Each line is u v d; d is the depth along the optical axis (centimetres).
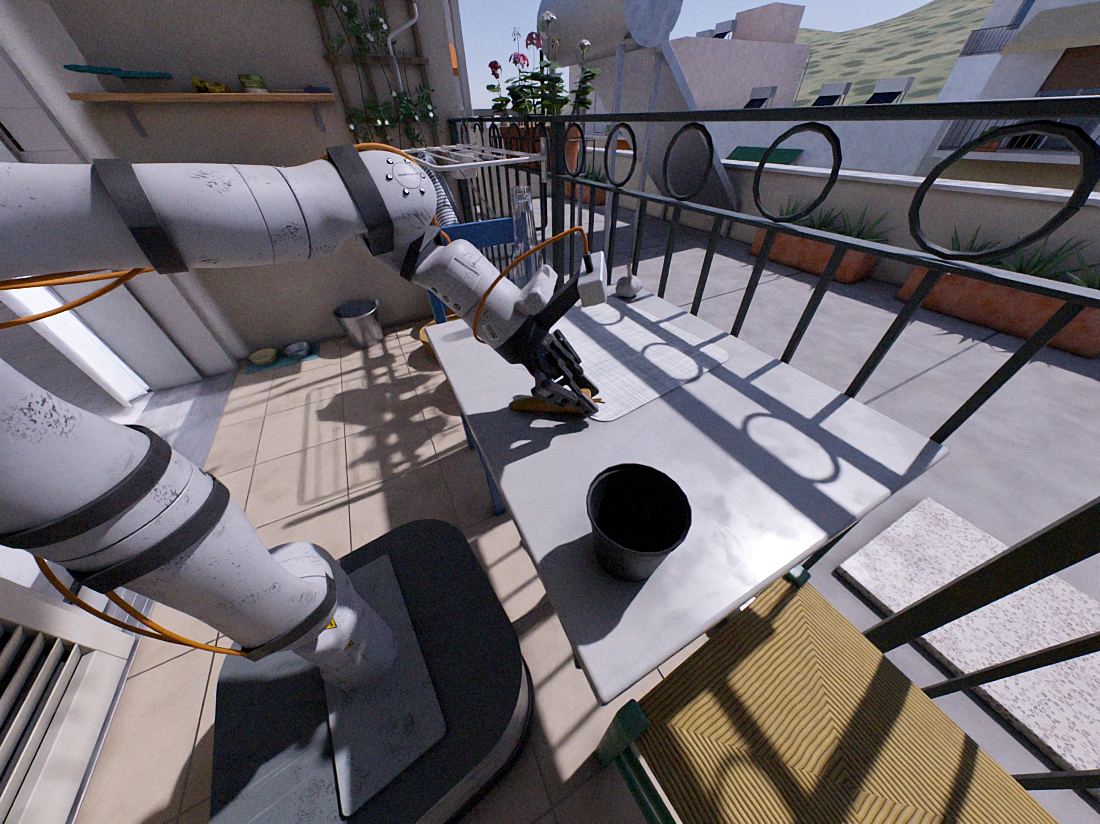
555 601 30.0
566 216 462.6
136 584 27.0
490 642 63.0
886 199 250.0
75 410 21.8
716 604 29.4
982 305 206.4
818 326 213.4
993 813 37.6
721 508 36.5
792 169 294.2
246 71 141.4
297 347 202.1
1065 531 36.9
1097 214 181.1
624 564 27.8
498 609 67.2
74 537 22.8
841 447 42.8
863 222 265.2
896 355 186.6
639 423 46.8
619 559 27.4
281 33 140.0
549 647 87.1
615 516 34.9
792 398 50.2
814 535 34.0
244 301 183.5
